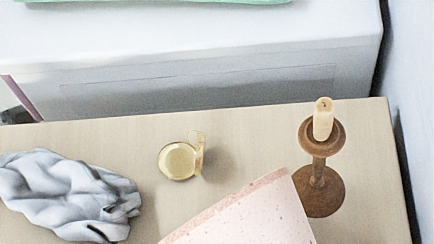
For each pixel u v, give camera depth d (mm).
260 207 524
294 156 698
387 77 785
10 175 660
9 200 660
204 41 724
